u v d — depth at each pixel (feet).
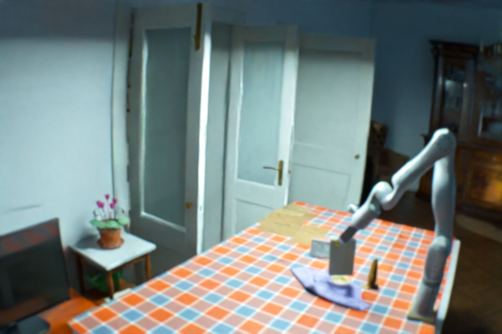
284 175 9.460
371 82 10.434
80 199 6.596
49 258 5.153
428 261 4.589
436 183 4.512
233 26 9.660
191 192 6.699
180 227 7.034
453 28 17.263
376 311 4.966
